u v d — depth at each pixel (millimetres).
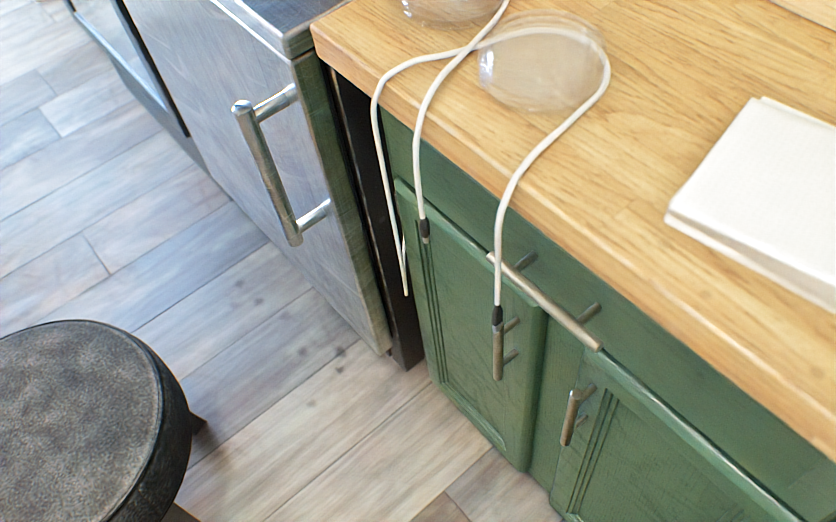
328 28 619
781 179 451
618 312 568
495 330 642
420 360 1330
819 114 512
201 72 994
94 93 2002
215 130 1162
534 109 538
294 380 1410
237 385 1413
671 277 438
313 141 770
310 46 677
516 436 1018
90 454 931
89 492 905
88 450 935
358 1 640
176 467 1002
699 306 425
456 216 721
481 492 1250
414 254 894
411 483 1269
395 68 565
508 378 890
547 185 491
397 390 1380
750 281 432
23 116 1965
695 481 662
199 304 1538
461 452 1296
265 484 1288
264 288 1551
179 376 1436
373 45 600
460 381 1121
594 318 607
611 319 584
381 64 584
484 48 586
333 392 1388
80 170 1818
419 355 1313
